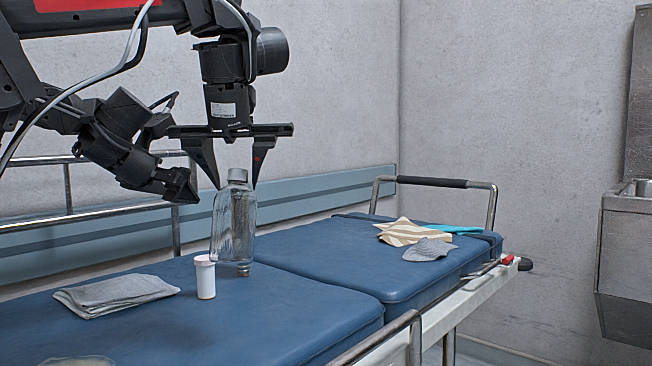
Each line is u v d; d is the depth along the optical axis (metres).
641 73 1.460
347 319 0.717
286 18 1.536
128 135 0.649
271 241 1.206
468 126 1.942
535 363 1.855
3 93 0.381
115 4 0.448
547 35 1.702
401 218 1.318
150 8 0.470
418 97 2.086
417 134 2.109
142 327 0.689
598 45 1.597
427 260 1.008
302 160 1.649
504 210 1.877
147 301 0.787
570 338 1.759
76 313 0.739
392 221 1.443
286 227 1.609
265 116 1.492
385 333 0.675
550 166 1.742
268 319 0.713
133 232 1.142
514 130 1.817
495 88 1.850
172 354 0.605
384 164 2.091
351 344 0.711
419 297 0.886
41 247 0.980
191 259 1.047
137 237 1.151
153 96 1.181
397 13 2.086
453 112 1.981
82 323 0.706
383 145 2.073
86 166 1.062
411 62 2.091
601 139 1.621
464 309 0.983
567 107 1.682
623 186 1.317
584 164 1.665
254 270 0.960
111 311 0.744
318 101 1.696
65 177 0.931
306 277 0.956
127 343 0.638
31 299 0.810
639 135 1.481
